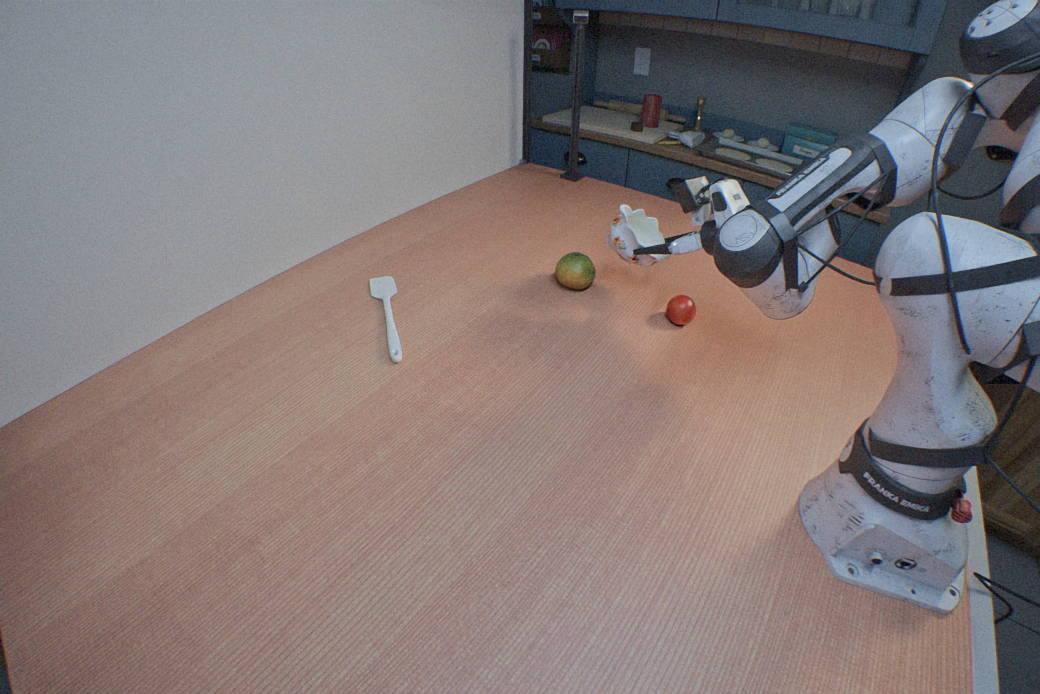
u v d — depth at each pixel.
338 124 0.947
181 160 0.708
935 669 0.346
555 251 1.042
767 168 1.245
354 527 0.508
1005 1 0.333
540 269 0.978
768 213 0.506
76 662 0.350
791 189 0.506
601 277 0.954
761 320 0.837
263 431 0.620
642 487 0.555
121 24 0.545
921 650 0.362
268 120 0.813
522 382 0.710
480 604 0.440
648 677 0.375
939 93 0.435
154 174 0.678
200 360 0.740
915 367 0.345
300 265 1.004
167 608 0.407
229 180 0.798
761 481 0.551
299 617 0.417
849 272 1.001
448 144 1.248
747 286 0.545
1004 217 0.331
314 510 0.523
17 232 0.536
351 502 0.536
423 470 0.579
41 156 0.529
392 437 0.621
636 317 0.844
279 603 0.427
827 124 1.392
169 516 0.497
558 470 0.580
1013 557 1.061
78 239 0.612
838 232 0.548
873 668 0.356
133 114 0.613
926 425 0.344
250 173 0.828
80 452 0.563
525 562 0.479
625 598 0.442
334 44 0.852
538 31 1.916
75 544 0.451
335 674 0.375
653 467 0.579
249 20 0.697
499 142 1.420
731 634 0.402
